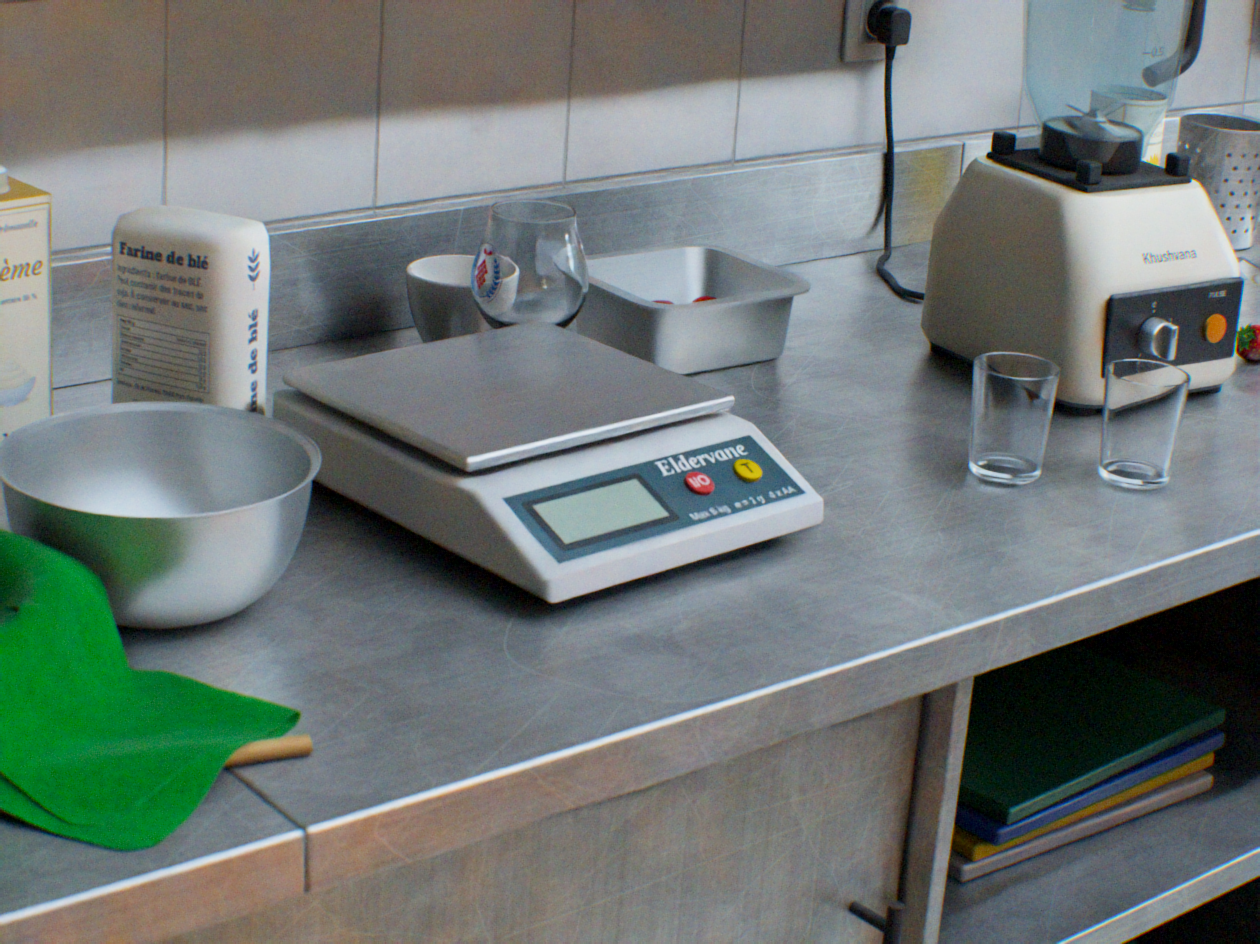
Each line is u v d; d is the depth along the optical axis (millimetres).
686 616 1500
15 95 1755
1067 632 1585
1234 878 1903
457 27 1997
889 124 2321
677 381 1689
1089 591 1587
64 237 1820
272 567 1426
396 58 1968
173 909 1172
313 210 1961
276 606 1473
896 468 1779
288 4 1885
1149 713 2010
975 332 1991
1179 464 1828
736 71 2213
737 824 1501
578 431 1578
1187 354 1950
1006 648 1546
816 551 1615
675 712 1371
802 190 2279
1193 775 2003
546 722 1348
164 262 1631
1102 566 1621
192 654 1400
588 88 2108
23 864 1157
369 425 1610
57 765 1229
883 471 1771
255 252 1639
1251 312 2254
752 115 2243
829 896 1585
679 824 1466
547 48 2065
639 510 1547
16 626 1257
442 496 1532
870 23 2286
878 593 1554
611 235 2143
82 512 1355
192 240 1621
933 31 2366
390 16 1951
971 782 1874
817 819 1551
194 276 1624
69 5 1761
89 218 1829
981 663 1534
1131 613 1628
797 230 2291
